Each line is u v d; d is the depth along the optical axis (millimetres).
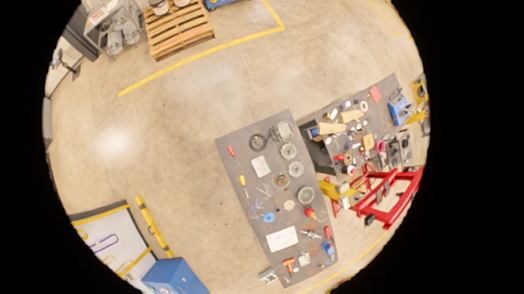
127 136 2569
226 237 2330
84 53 2386
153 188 2444
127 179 2457
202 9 2648
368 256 2090
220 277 2180
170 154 2531
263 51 2789
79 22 1751
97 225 1399
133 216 2353
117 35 2474
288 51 2794
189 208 2404
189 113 2627
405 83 2759
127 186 2438
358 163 1642
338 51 2816
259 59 2765
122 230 1870
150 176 2474
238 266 2230
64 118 2617
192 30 2573
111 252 1295
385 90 1784
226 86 2692
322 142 2359
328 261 1440
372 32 2948
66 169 2430
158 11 2491
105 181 2437
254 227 1552
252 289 2116
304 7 2976
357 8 3066
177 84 2700
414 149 2495
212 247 2296
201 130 2588
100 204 2356
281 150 1651
